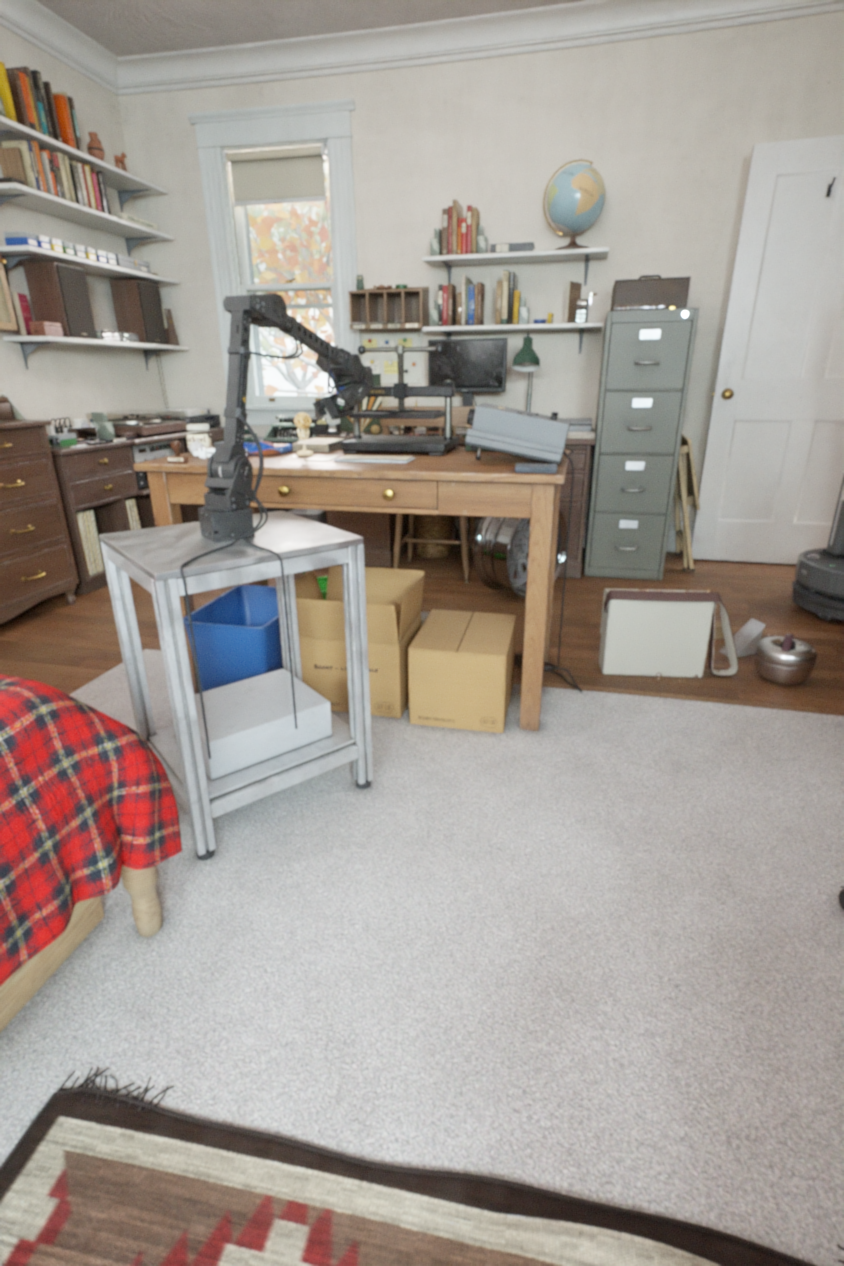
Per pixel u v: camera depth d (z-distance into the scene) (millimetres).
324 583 3233
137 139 3976
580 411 3935
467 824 1619
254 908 1372
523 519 3235
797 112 3250
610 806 1684
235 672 2157
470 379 3790
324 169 3779
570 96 3425
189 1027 1129
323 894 1406
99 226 3738
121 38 3532
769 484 3665
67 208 3344
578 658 2569
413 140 3649
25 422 2817
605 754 1912
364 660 1631
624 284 3320
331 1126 982
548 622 2476
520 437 1932
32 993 1189
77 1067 1070
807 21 3136
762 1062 1070
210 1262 838
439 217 3749
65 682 2400
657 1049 1088
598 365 3826
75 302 3397
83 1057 1085
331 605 1987
